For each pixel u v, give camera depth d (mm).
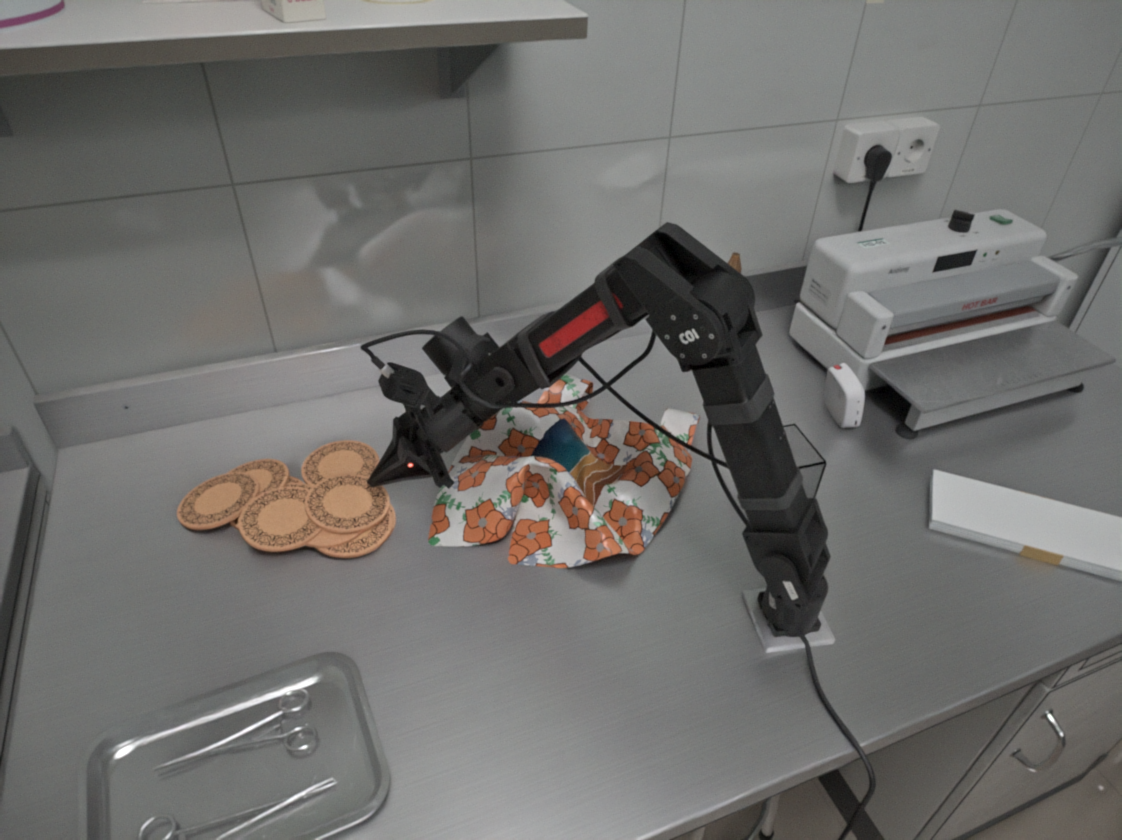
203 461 1010
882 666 808
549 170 1072
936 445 1093
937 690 788
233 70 852
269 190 945
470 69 851
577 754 721
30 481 1010
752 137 1166
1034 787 1370
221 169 910
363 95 920
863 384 1153
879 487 1021
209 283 987
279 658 788
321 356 1083
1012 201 1480
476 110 982
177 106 853
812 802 1566
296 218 979
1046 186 1491
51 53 590
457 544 914
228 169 913
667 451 997
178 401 1041
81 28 622
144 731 713
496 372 827
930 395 1068
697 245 695
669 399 1153
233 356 1062
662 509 952
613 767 713
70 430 1007
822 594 794
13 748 703
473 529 915
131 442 1033
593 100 1034
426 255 1080
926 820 1289
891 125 1224
